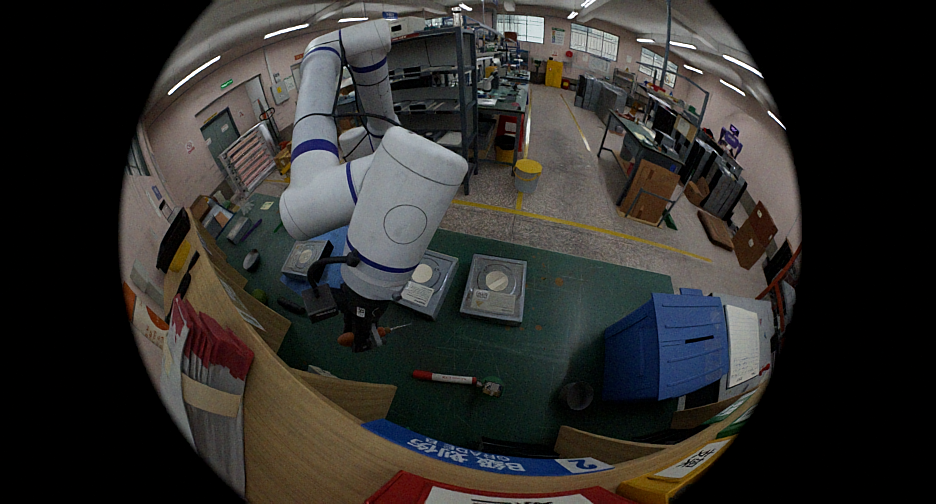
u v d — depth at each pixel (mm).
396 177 178
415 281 517
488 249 620
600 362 376
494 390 326
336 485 55
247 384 96
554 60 5470
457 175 199
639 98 4873
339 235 688
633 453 84
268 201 912
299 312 476
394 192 182
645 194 1531
